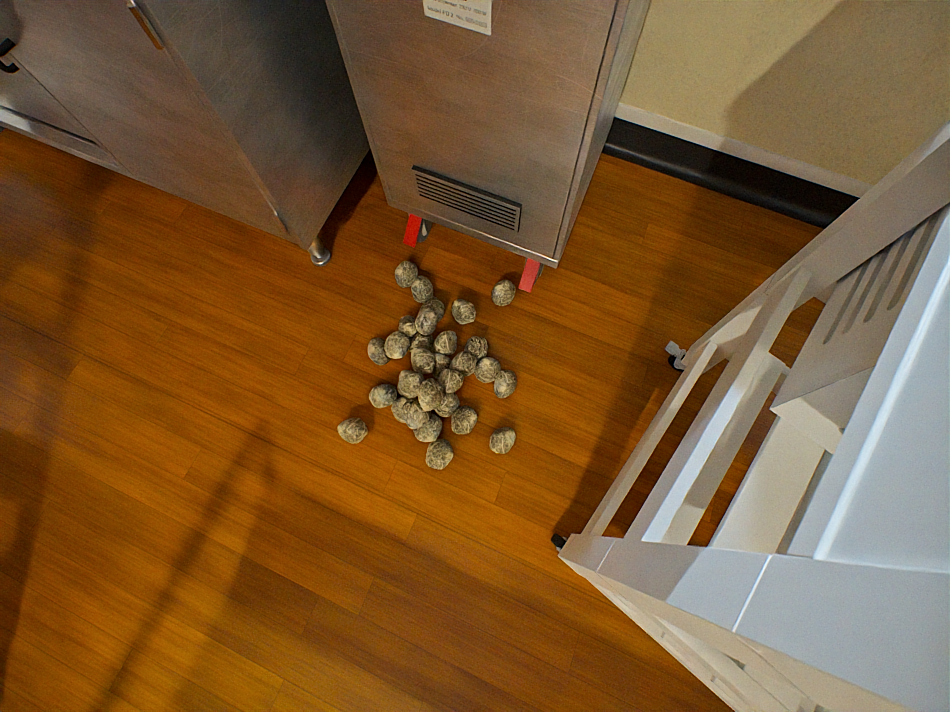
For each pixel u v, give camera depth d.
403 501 0.960
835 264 0.578
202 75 0.614
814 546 0.231
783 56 0.921
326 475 0.977
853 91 0.923
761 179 1.180
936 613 0.154
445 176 0.877
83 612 0.887
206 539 0.933
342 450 0.995
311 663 0.860
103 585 0.903
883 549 0.196
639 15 0.708
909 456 0.217
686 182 1.246
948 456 0.196
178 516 0.948
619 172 1.257
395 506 0.956
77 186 1.235
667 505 0.506
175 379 1.049
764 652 0.229
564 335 1.090
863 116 0.956
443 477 0.977
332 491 0.966
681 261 1.161
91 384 1.044
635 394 1.041
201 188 0.928
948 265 0.284
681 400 0.824
